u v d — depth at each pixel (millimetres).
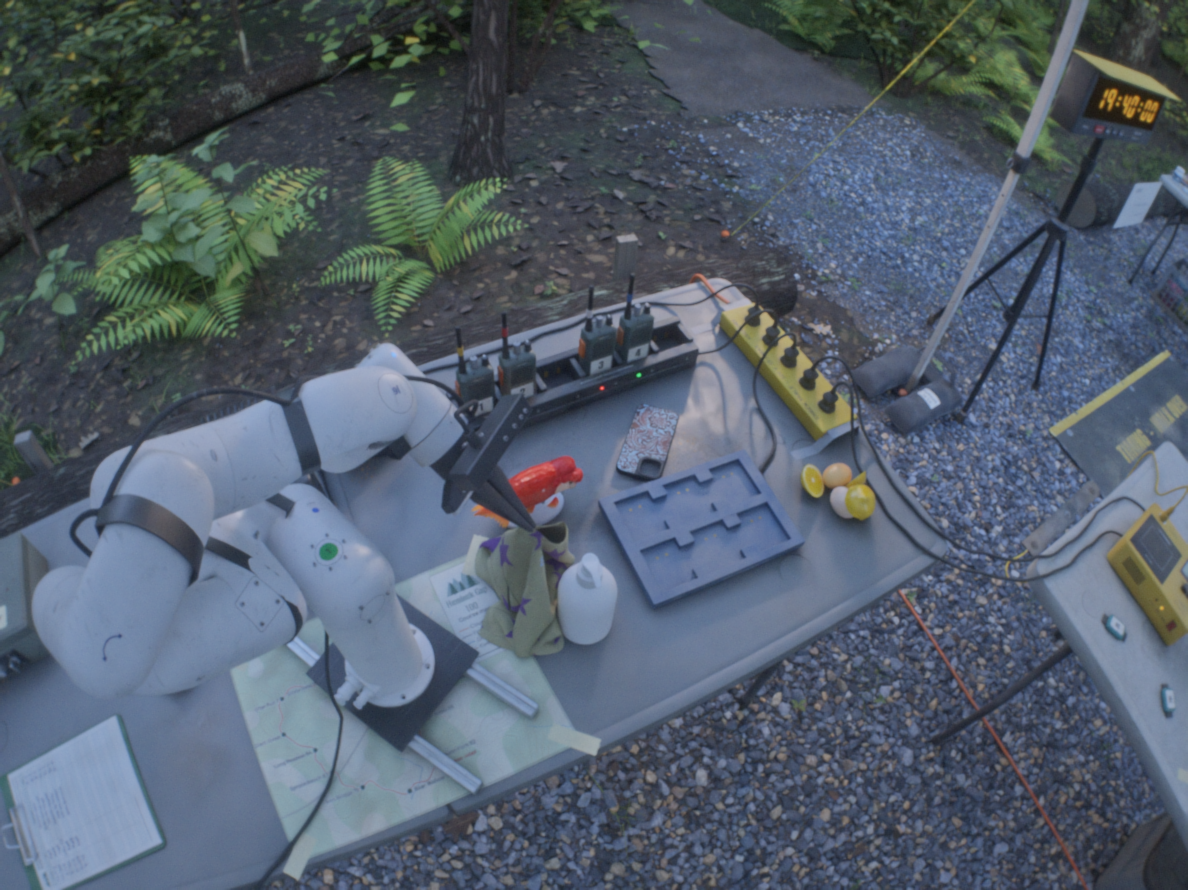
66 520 999
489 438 730
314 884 1325
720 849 1474
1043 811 1508
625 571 1055
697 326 1378
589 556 864
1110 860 1413
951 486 2157
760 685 1556
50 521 993
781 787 1570
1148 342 2853
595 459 1170
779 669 1751
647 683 955
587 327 1143
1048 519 2102
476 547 1056
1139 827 1429
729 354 1340
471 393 1102
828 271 2759
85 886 653
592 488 1136
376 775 841
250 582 569
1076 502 2153
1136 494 1238
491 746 883
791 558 1089
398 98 2646
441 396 765
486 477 723
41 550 956
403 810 818
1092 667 1018
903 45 3826
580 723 915
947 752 1629
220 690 878
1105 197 3286
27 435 1560
